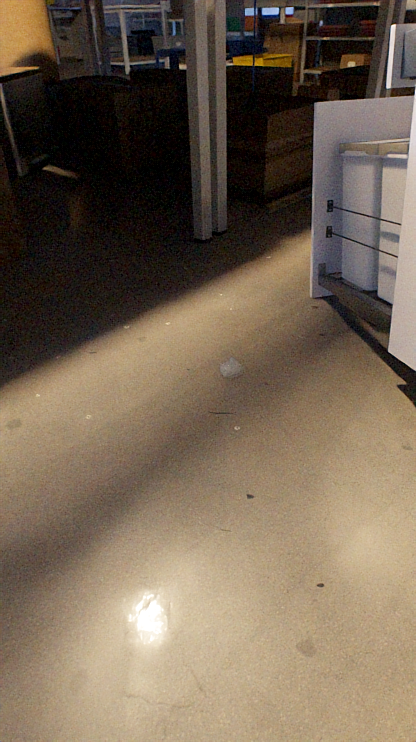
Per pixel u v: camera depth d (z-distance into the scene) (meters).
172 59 4.190
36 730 0.574
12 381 1.132
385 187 1.059
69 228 1.955
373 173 1.097
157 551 0.762
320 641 0.647
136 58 7.366
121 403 1.057
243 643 0.647
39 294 1.489
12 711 0.590
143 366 1.167
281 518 0.806
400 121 1.268
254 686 0.605
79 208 2.160
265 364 1.161
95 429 0.992
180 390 1.088
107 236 1.872
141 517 0.814
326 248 1.364
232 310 1.377
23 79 2.574
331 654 0.633
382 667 0.619
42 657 0.639
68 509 0.832
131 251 1.745
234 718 0.578
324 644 0.643
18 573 0.738
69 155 3.015
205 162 1.625
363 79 2.502
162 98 2.538
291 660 0.629
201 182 1.648
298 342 1.235
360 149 1.116
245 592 0.704
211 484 0.868
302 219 1.970
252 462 0.908
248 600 0.694
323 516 0.807
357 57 5.278
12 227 1.641
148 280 1.549
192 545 0.769
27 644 0.653
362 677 0.610
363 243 1.196
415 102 0.840
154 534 0.787
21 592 0.713
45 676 0.621
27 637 0.661
